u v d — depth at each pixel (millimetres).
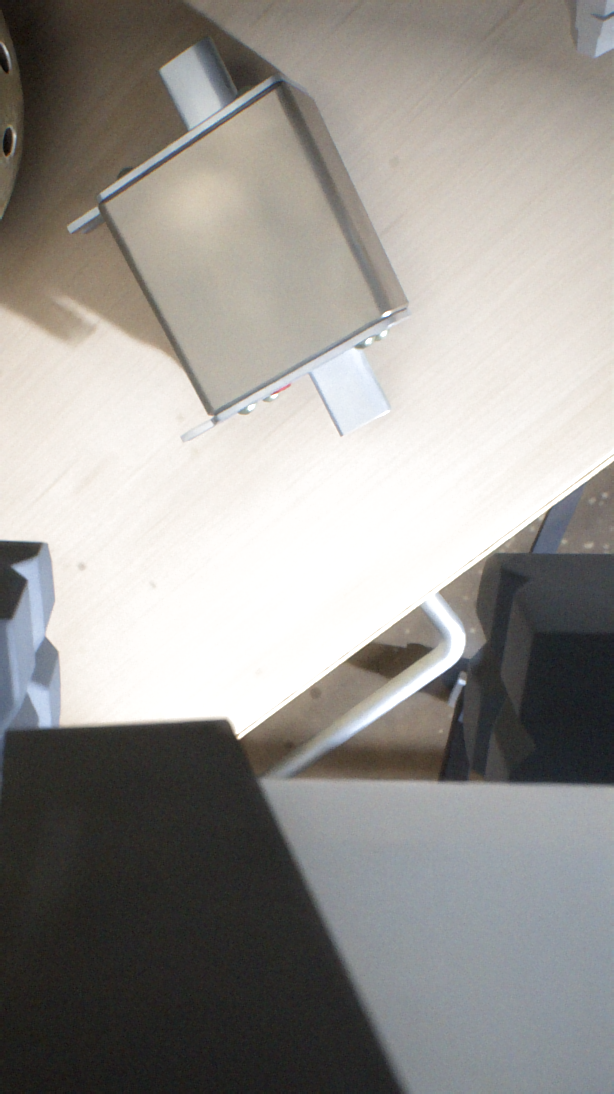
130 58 249
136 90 251
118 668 308
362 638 290
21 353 280
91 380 279
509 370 258
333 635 291
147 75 250
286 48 242
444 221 249
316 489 278
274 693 301
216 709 307
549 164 240
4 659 76
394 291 241
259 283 234
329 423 271
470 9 232
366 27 237
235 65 245
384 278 236
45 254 269
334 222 226
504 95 237
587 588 82
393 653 1395
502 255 249
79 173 261
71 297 272
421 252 252
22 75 255
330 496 278
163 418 279
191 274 236
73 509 293
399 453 270
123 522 291
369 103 243
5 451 291
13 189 265
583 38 204
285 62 243
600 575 84
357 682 1420
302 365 239
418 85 239
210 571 292
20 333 278
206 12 242
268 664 298
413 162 245
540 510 358
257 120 222
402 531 277
